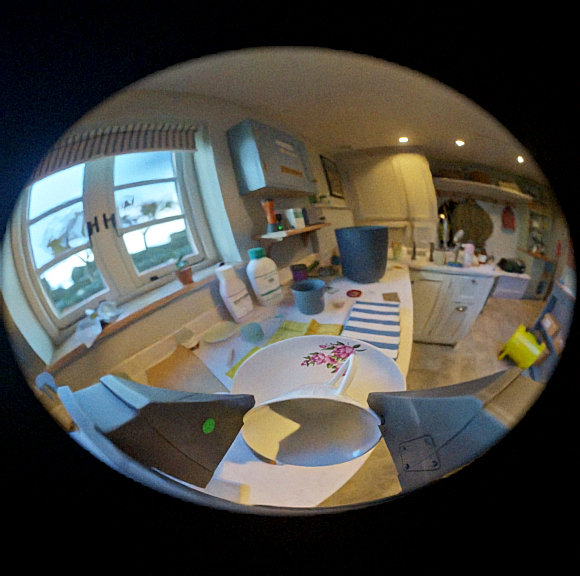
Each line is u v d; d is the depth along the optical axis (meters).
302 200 1.020
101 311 0.286
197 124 0.322
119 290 0.406
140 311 0.353
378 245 0.589
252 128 0.377
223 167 0.507
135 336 0.348
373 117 0.491
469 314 0.681
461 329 0.754
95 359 0.205
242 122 0.358
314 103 0.401
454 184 1.066
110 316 0.295
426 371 0.780
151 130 0.205
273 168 0.535
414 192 1.270
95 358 0.206
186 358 0.397
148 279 0.524
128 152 0.202
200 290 0.552
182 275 0.469
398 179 1.277
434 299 0.848
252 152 0.453
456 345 0.800
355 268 0.678
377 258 0.620
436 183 1.269
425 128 0.402
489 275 0.494
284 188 0.627
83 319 0.263
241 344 0.463
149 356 0.362
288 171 0.625
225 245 0.699
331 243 1.343
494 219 0.922
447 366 0.718
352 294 0.649
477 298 0.609
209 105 0.251
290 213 0.656
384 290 0.626
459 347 0.818
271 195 0.751
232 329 0.540
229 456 0.105
